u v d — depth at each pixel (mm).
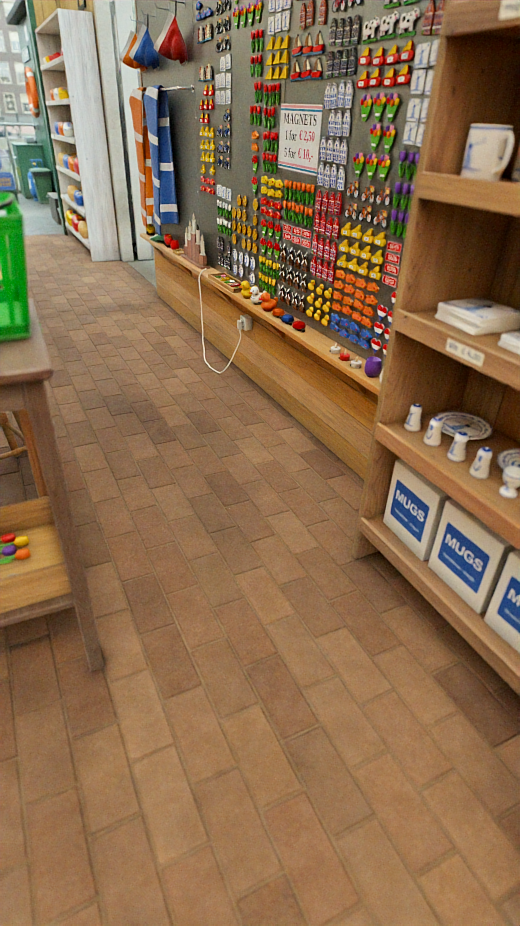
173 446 2204
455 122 1049
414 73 1393
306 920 908
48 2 4984
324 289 2008
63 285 4241
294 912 914
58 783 1078
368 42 1518
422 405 1434
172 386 2700
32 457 1479
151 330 3405
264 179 2210
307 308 2150
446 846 1005
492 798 1081
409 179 1499
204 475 2032
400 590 1559
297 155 1971
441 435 1367
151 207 3504
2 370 844
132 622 1429
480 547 1226
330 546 1711
